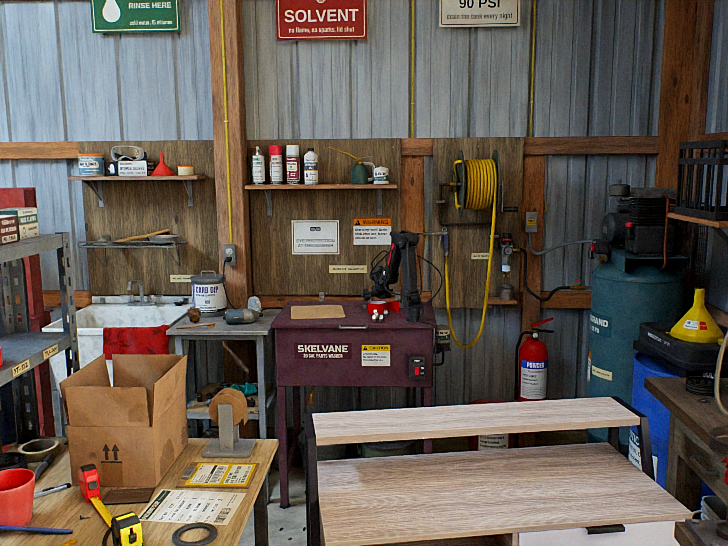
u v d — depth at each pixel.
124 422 1.576
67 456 1.773
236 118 3.452
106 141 3.627
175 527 1.425
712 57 3.316
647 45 3.471
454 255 3.637
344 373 3.152
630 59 3.486
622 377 3.189
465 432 1.964
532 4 3.481
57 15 3.596
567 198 3.619
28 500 1.428
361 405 3.859
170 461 1.700
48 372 3.594
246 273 3.595
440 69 3.538
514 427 1.982
